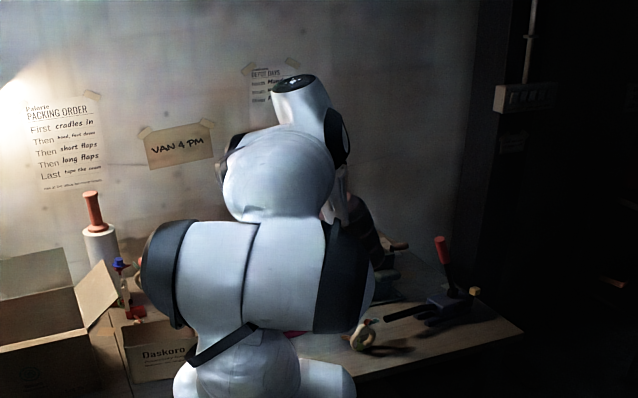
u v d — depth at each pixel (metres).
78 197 1.712
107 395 1.373
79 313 1.515
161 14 1.474
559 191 2.141
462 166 1.959
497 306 2.421
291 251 0.496
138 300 1.759
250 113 1.686
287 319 0.508
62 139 1.602
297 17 1.556
